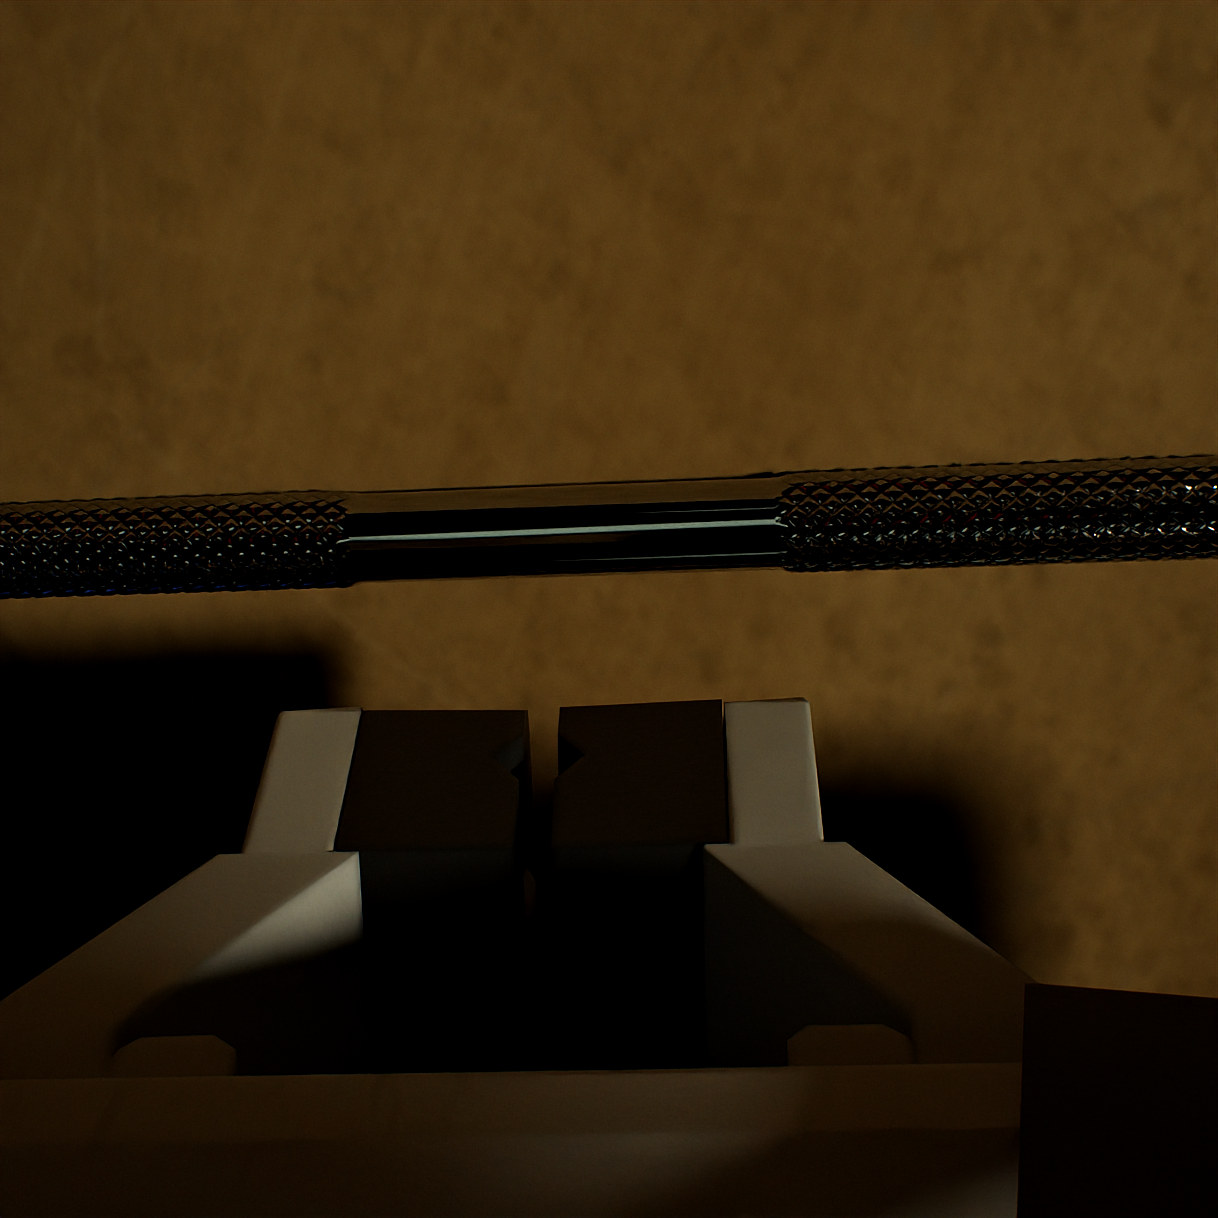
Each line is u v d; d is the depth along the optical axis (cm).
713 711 14.4
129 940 12.4
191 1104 9.8
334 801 13.7
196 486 19.7
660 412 18.9
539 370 18.9
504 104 18.2
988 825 19.7
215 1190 9.3
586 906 13.3
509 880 13.3
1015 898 19.9
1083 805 19.5
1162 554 18.0
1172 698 19.1
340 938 13.2
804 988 12.4
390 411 19.2
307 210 18.7
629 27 17.9
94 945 12.4
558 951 13.4
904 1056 11.3
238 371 19.3
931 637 19.2
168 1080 10.1
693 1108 9.7
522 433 19.1
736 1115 9.6
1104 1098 9.2
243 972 12.5
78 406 19.6
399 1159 9.4
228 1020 12.4
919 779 19.7
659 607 19.5
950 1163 9.3
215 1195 9.3
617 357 18.8
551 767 20.1
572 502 18.7
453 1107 9.7
